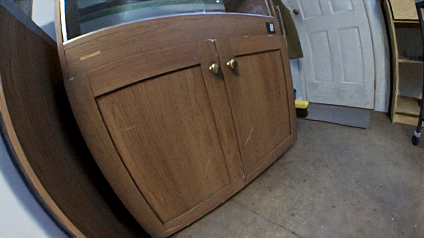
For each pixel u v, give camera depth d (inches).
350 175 21.23
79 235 6.94
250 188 28.64
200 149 20.28
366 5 24.66
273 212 21.65
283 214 20.57
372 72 33.45
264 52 24.60
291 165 30.96
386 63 27.52
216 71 18.19
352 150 26.71
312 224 16.68
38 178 5.49
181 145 18.73
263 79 25.15
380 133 26.11
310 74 56.30
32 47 7.32
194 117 19.19
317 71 53.14
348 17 32.81
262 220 20.88
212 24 19.08
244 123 23.53
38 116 7.77
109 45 13.01
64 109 14.02
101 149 13.40
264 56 24.70
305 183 24.83
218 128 20.99
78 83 11.37
